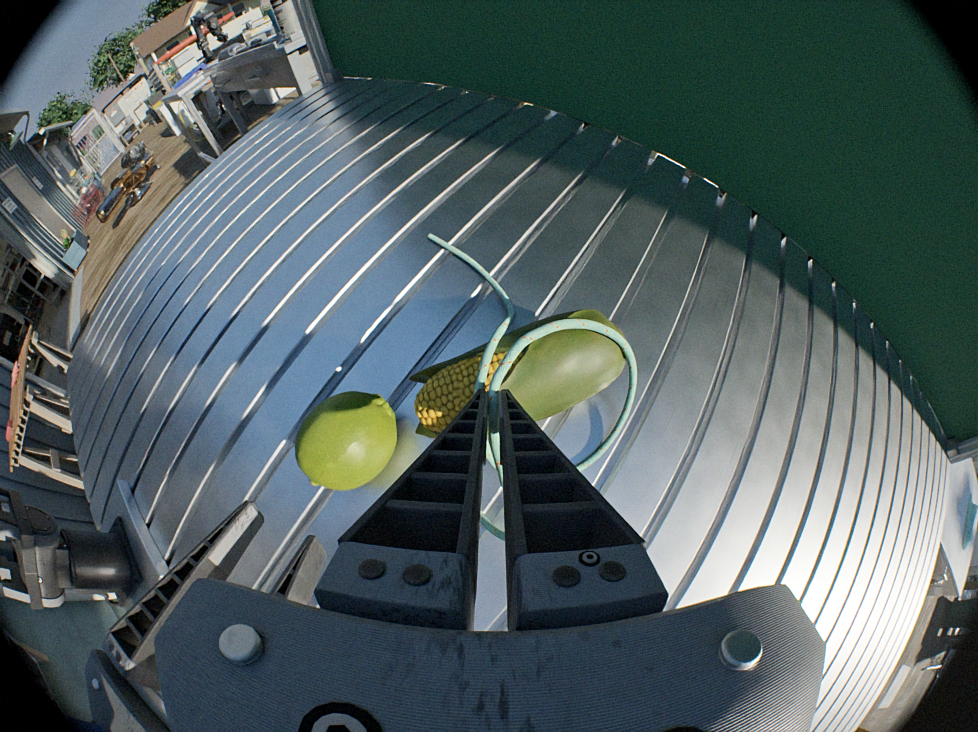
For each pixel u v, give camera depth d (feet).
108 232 5.974
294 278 0.923
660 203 0.987
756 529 0.586
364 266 0.920
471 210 0.983
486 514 0.697
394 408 0.798
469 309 0.892
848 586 0.426
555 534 0.206
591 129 1.174
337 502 0.676
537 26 0.872
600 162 1.132
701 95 0.767
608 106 1.063
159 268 1.050
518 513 0.198
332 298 0.883
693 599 0.542
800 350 0.760
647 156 1.100
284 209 1.066
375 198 1.036
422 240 0.944
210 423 0.753
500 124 1.194
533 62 1.050
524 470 0.293
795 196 0.792
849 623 0.353
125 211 6.231
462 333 0.822
